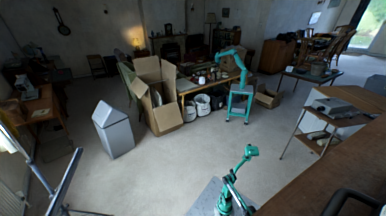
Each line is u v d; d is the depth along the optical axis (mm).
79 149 2010
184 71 4240
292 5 5177
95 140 3005
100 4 5008
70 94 4505
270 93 3936
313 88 2841
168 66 2816
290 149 2749
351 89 2729
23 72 3009
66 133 3193
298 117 3471
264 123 3314
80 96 4406
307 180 292
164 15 5753
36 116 2303
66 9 4704
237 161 2544
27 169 2470
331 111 1890
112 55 5598
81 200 2140
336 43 5260
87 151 2796
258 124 3289
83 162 2614
